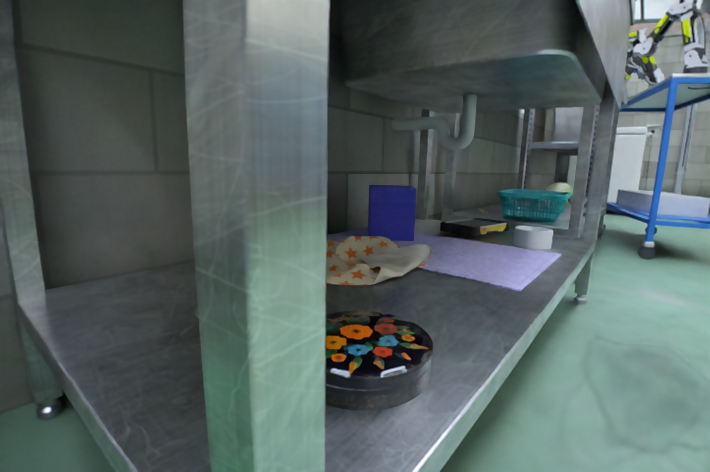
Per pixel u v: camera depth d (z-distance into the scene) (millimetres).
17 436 531
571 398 672
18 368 590
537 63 678
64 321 465
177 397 323
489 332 473
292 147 123
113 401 313
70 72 593
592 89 871
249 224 115
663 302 1190
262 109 112
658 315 1078
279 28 113
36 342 445
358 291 617
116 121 658
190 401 318
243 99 108
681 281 1432
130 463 248
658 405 650
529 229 1060
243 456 136
